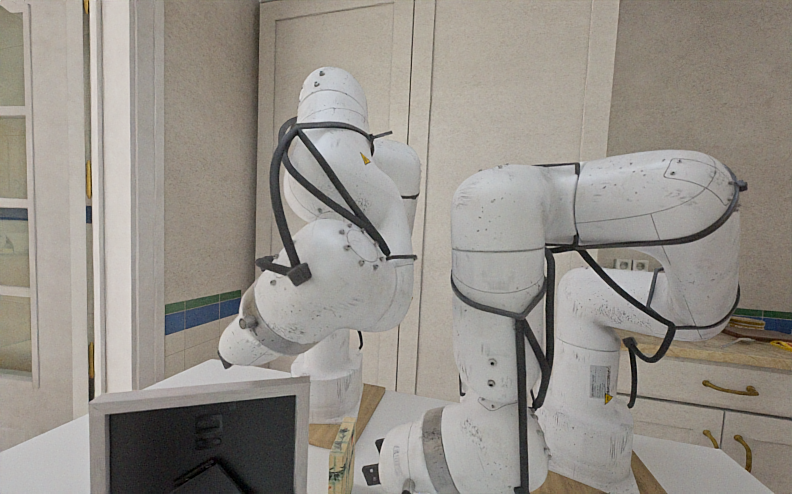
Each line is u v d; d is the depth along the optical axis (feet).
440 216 3.425
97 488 0.654
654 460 1.423
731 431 2.831
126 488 0.680
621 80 4.578
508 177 0.711
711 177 0.620
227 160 3.641
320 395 1.508
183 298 3.177
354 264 0.630
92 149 2.702
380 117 3.544
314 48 3.709
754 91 4.197
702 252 0.681
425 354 3.543
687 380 2.899
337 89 0.946
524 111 3.160
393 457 0.923
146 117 2.683
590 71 2.972
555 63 3.068
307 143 0.757
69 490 1.114
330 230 0.651
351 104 0.944
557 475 1.248
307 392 0.774
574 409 1.286
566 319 1.318
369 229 0.740
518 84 3.162
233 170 3.742
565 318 1.323
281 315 0.660
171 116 2.937
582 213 0.779
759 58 4.167
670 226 0.662
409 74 3.411
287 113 3.841
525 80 3.144
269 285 0.671
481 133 3.275
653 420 2.984
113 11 2.568
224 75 3.525
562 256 3.135
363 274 0.644
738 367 2.800
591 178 0.765
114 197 2.663
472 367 0.768
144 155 2.685
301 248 0.633
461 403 0.967
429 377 3.544
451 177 3.375
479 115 3.272
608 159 0.776
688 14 4.339
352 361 1.745
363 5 3.505
